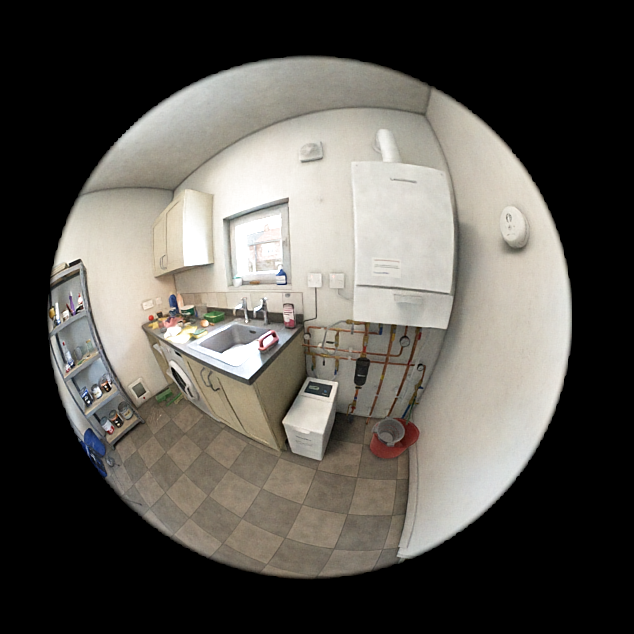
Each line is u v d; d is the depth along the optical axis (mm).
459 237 561
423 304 517
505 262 248
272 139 660
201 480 539
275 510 458
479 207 309
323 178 720
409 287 543
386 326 917
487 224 298
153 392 1208
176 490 345
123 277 843
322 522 377
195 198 826
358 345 1025
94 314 508
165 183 865
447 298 471
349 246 834
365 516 378
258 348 721
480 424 273
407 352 920
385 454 771
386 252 531
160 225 943
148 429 748
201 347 772
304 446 822
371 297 583
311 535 276
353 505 482
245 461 810
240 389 662
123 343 889
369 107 338
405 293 531
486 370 352
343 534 266
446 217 384
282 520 386
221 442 932
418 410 944
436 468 395
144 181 583
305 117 513
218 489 519
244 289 1187
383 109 314
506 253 231
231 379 645
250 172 819
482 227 340
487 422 238
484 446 185
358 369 853
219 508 366
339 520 381
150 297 1238
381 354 934
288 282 1131
